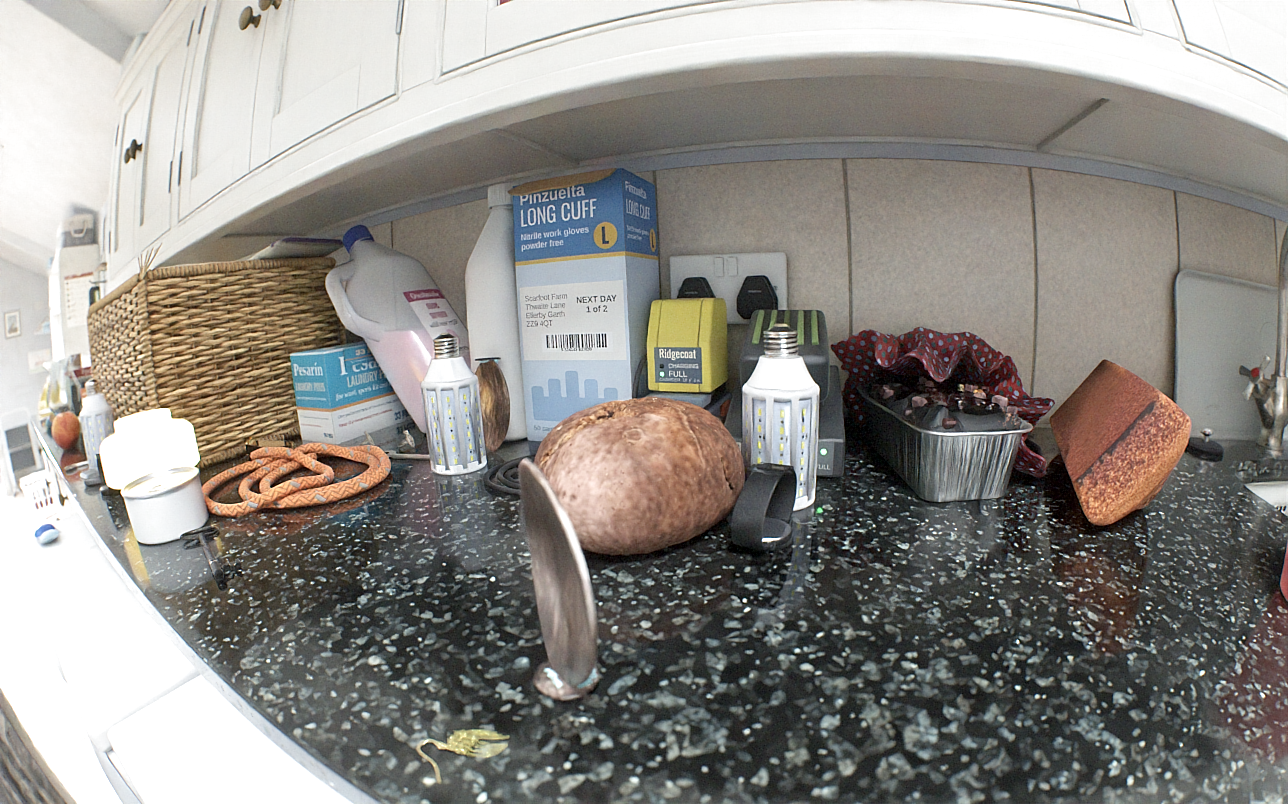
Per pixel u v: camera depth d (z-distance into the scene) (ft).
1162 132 0.973
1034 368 1.751
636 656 0.752
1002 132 1.482
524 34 1.162
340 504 1.375
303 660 0.684
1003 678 0.569
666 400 1.255
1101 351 1.604
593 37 1.102
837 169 1.893
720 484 1.086
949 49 0.806
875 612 0.801
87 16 1.896
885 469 1.487
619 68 1.078
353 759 0.501
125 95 2.486
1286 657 0.277
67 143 3.672
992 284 1.754
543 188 1.616
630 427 1.088
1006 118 1.333
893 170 1.810
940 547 0.985
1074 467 0.980
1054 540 0.912
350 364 2.098
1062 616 0.661
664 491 1.007
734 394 1.704
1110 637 0.564
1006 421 1.124
